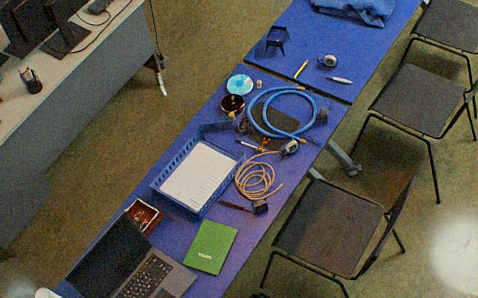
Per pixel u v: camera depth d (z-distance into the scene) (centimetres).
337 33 296.2
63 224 326.1
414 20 407.3
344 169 340.4
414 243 313.0
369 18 297.9
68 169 347.0
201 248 231.2
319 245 265.5
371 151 346.7
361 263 307.7
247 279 304.9
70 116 311.3
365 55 287.1
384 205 326.5
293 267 307.8
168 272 225.5
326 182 284.4
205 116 269.3
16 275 309.0
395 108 307.0
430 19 343.2
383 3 303.4
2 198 288.1
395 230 294.9
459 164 339.7
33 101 280.3
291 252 263.5
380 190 331.9
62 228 324.6
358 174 338.2
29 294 302.6
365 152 346.5
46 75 289.7
